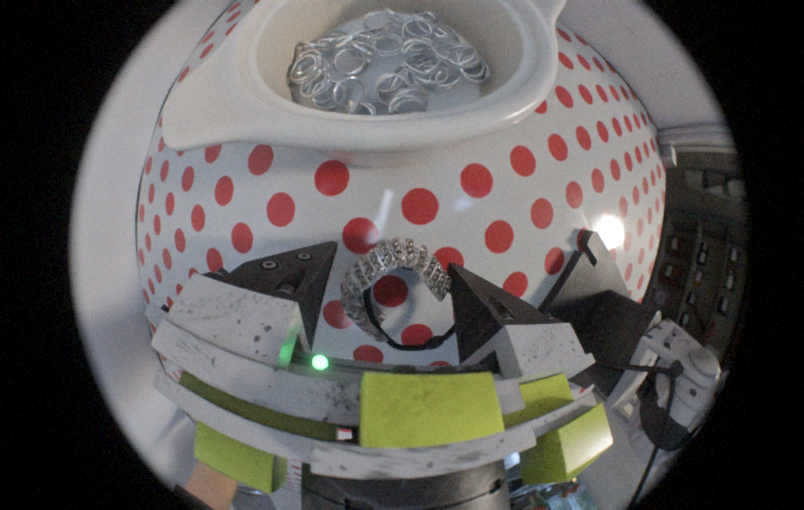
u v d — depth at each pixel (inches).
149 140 3.10
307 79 3.28
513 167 4.95
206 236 4.56
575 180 5.15
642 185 5.45
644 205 5.65
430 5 3.02
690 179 10.64
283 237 4.83
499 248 5.33
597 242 5.18
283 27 2.20
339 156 3.49
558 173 5.07
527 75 2.33
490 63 3.64
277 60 2.71
